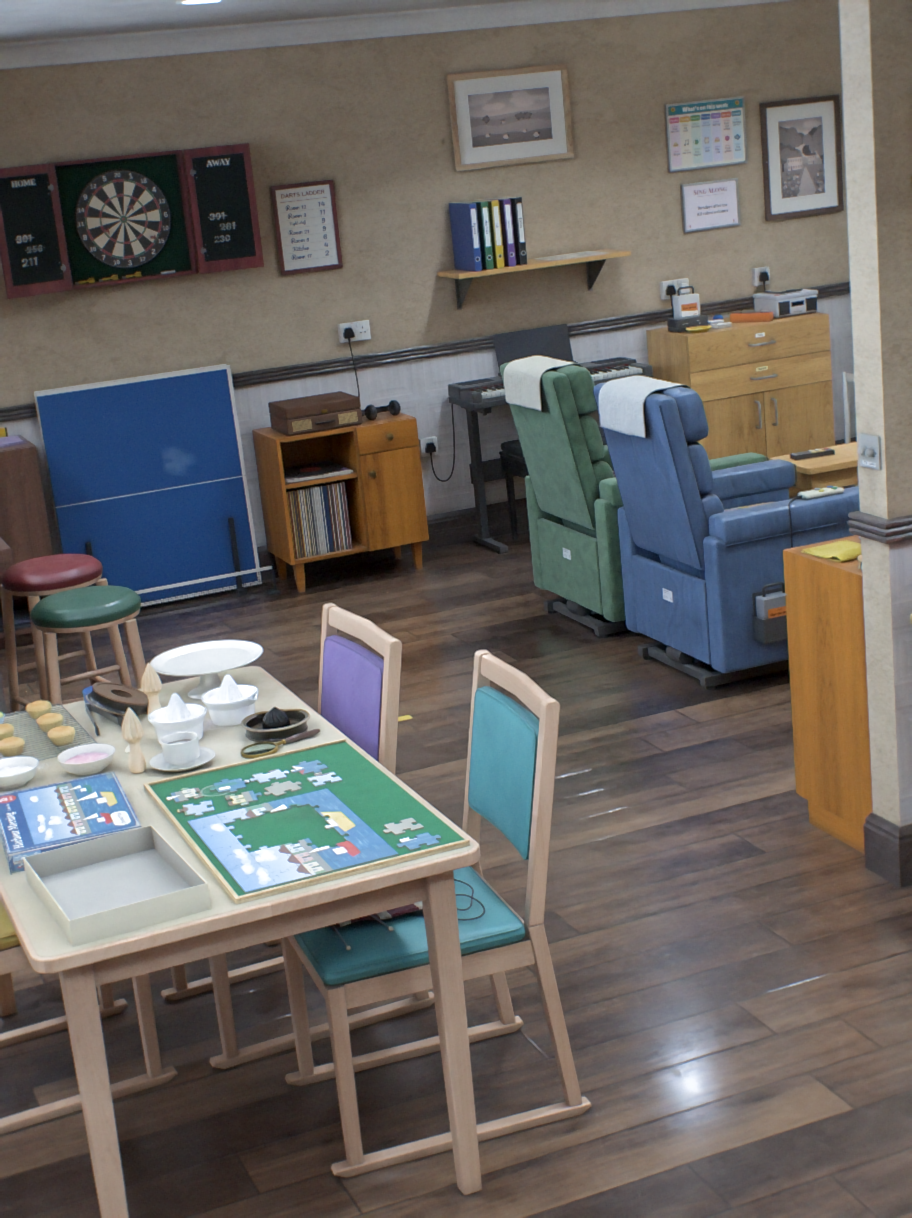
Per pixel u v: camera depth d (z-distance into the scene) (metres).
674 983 4.539
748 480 7.152
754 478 7.161
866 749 5.058
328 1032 4.441
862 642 4.977
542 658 7.240
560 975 4.638
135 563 8.514
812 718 5.288
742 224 9.530
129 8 6.464
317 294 8.749
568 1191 3.732
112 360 8.446
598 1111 4.009
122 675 6.600
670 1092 4.056
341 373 8.872
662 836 5.424
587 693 6.768
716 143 9.372
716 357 9.121
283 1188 3.843
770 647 6.583
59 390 8.280
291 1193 3.822
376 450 8.564
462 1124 3.709
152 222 8.364
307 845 3.625
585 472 7.239
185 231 8.440
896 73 4.460
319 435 8.465
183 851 3.674
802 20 9.426
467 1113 3.708
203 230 8.360
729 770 5.884
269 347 8.712
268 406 8.636
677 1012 4.397
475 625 7.785
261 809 3.830
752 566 6.487
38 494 8.015
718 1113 3.956
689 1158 3.803
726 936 4.758
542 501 7.674
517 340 9.163
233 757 4.188
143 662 5.975
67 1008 3.352
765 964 4.590
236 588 8.586
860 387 4.712
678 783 5.818
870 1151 3.767
